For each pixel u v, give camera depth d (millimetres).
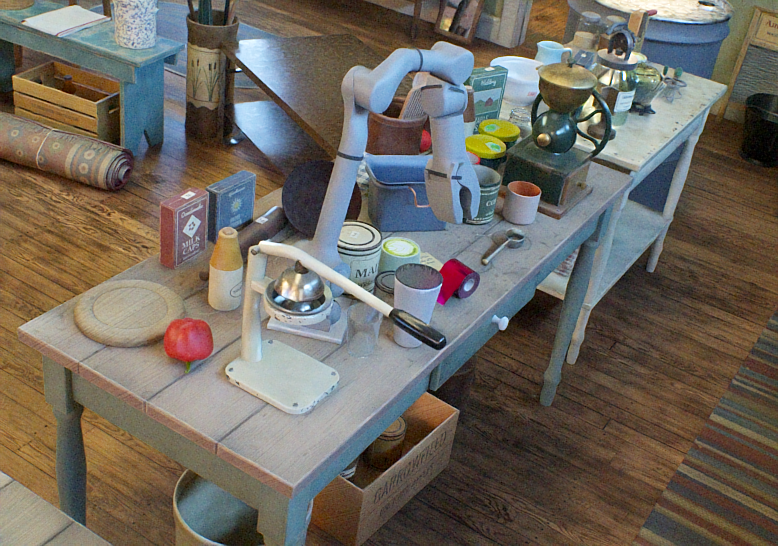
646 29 3497
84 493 2026
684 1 4000
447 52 1856
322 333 1875
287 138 4024
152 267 2008
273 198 2315
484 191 2278
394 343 1897
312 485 1708
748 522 2724
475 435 2889
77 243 3471
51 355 1764
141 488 2548
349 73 1737
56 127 4125
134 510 2483
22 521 1623
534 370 3192
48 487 2510
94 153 3747
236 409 1681
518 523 2616
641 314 3556
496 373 3152
